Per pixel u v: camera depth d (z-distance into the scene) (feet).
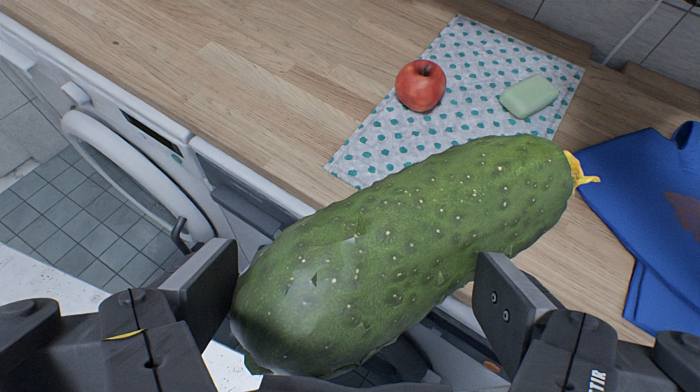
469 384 2.228
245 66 1.931
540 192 0.427
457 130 1.800
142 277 4.278
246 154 1.660
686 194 1.652
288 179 1.611
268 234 1.932
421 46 2.108
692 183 1.677
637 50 2.127
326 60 1.996
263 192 1.784
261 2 2.202
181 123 1.804
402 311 0.367
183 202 2.733
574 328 0.250
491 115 1.865
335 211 0.380
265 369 0.353
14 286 1.325
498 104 1.906
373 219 0.362
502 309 0.329
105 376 0.164
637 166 1.743
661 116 1.966
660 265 1.484
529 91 1.835
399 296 0.355
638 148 1.789
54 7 2.051
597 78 2.080
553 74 2.050
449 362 2.128
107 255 4.375
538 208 0.428
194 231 2.964
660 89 2.074
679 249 1.511
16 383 0.228
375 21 2.190
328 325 0.323
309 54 2.010
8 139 4.585
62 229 4.493
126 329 0.225
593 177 0.569
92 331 0.247
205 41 2.003
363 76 1.956
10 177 4.786
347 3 2.257
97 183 4.832
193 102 1.787
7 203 4.608
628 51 2.156
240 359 1.260
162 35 2.002
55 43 1.997
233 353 1.268
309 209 1.731
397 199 0.376
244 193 1.945
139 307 0.248
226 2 2.179
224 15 2.120
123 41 1.958
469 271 0.409
